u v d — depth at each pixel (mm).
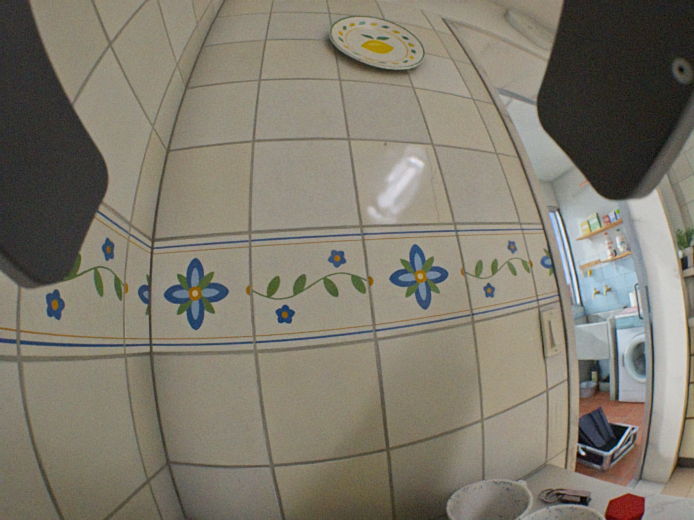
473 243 398
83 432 122
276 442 280
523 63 727
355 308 341
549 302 401
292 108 407
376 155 409
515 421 334
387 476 287
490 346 360
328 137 402
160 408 261
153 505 170
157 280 303
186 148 359
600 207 2203
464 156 445
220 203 345
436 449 307
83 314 163
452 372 340
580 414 1655
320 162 388
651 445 561
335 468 281
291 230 354
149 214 305
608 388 1788
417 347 341
